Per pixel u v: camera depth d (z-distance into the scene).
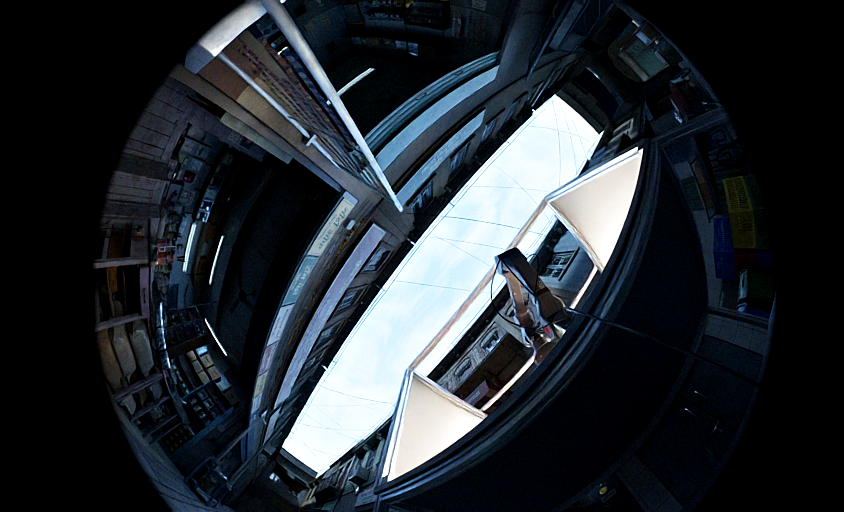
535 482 0.347
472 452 0.287
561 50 1.257
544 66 1.876
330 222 1.691
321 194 1.627
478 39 0.977
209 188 1.476
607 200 0.660
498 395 1.252
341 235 2.062
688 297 0.280
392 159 1.804
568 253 3.895
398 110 1.247
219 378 2.091
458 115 2.016
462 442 0.320
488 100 2.105
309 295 2.287
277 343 2.057
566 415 0.309
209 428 1.125
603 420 0.320
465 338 5.645
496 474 0.332
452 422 0.994
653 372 0.308
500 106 2.746
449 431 0.896
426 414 0.924
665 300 0.280
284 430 5.697
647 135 1.436
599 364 0.295
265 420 2.838
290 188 2.266
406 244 5.224
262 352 1.766
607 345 0.290
